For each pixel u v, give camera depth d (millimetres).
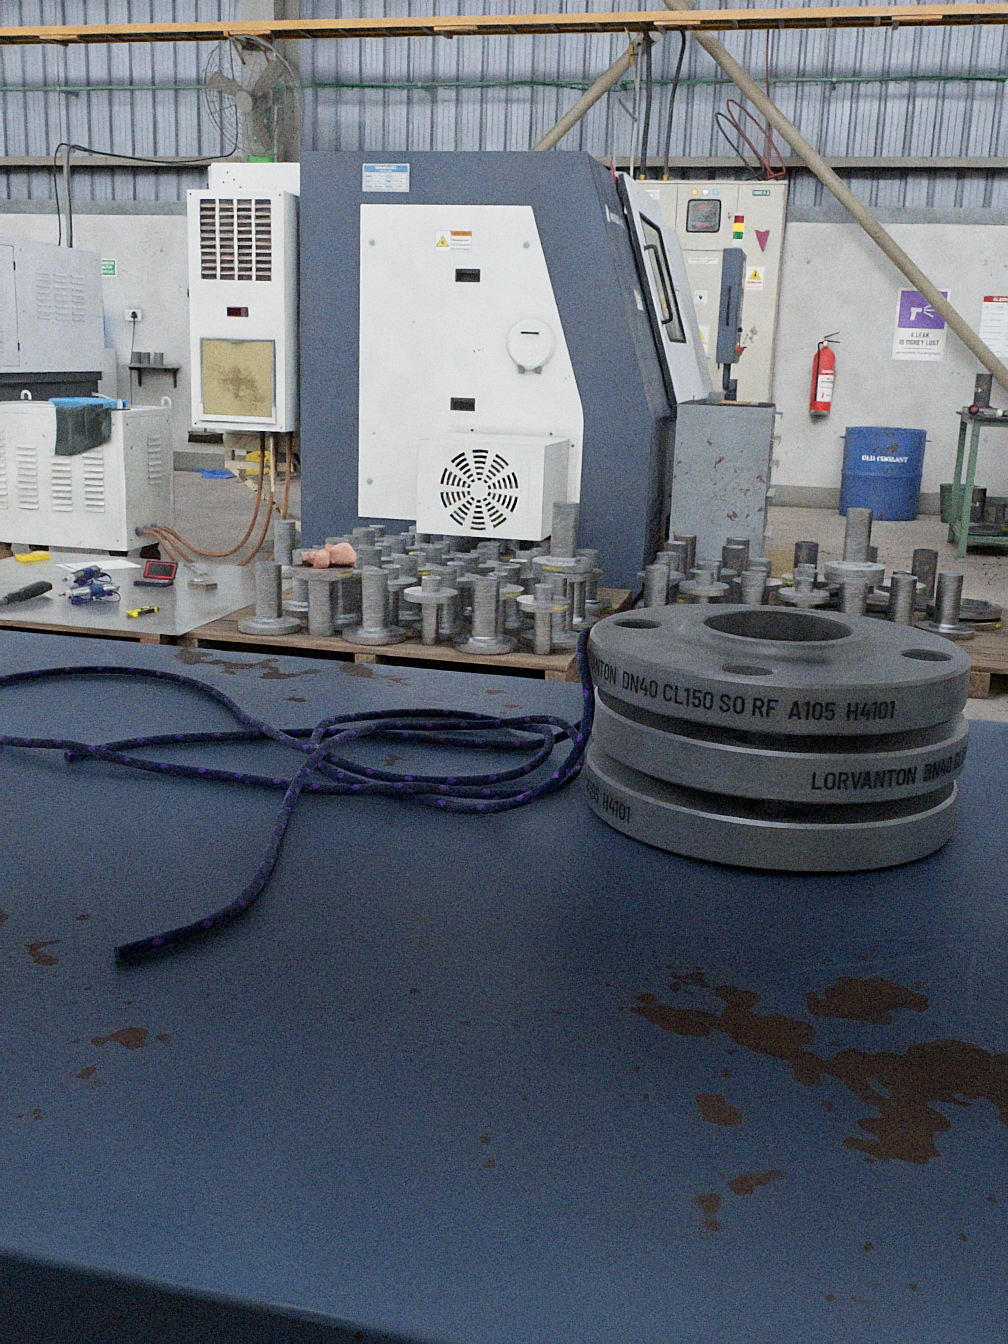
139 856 401
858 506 9195
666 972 337
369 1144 260
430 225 5366
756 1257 232
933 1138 269
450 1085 282
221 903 370
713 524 5660
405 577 4549
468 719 558
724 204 8996
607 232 5239
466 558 4702
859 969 343
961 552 7494
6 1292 229
